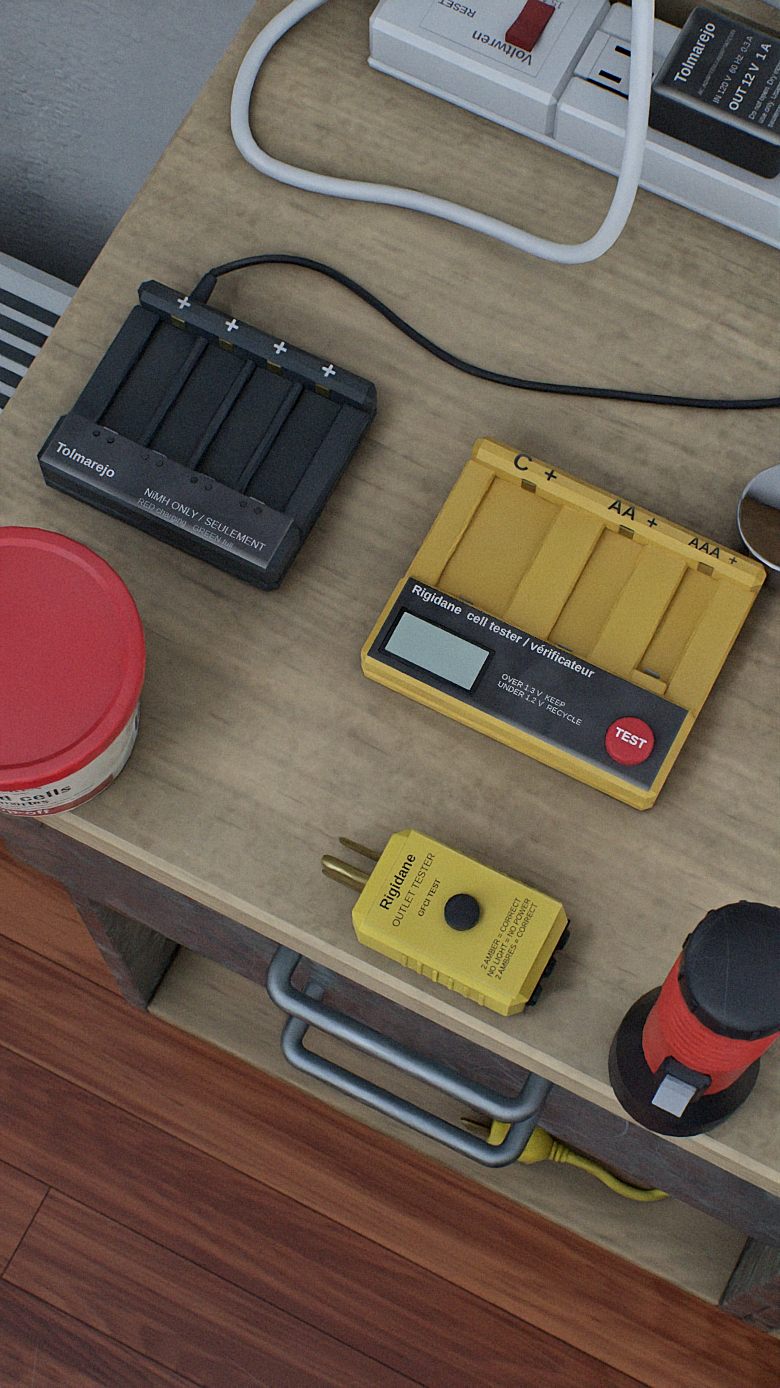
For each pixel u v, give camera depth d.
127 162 1.332
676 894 0.847
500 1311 1.636
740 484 0.897
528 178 0.937
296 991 0.927
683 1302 1.638
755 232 0.925
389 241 0.929
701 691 0.856
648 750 0.836
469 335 0.916
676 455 0.900
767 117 0.877
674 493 0.895
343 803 0.857
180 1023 1.590
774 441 0.902
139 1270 1.645
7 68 1.300
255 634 0.878
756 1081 0.826
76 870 1.103
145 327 0.897
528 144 0.942
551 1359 1.626
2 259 1.344
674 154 0.905
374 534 0.890
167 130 1.273
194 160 0.940
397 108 0.947
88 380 0.910
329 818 0.856
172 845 0.852
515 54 0.918
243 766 0.862
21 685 0.793
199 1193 1.661
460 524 0.876
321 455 0.881
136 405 0.893
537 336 0.916
